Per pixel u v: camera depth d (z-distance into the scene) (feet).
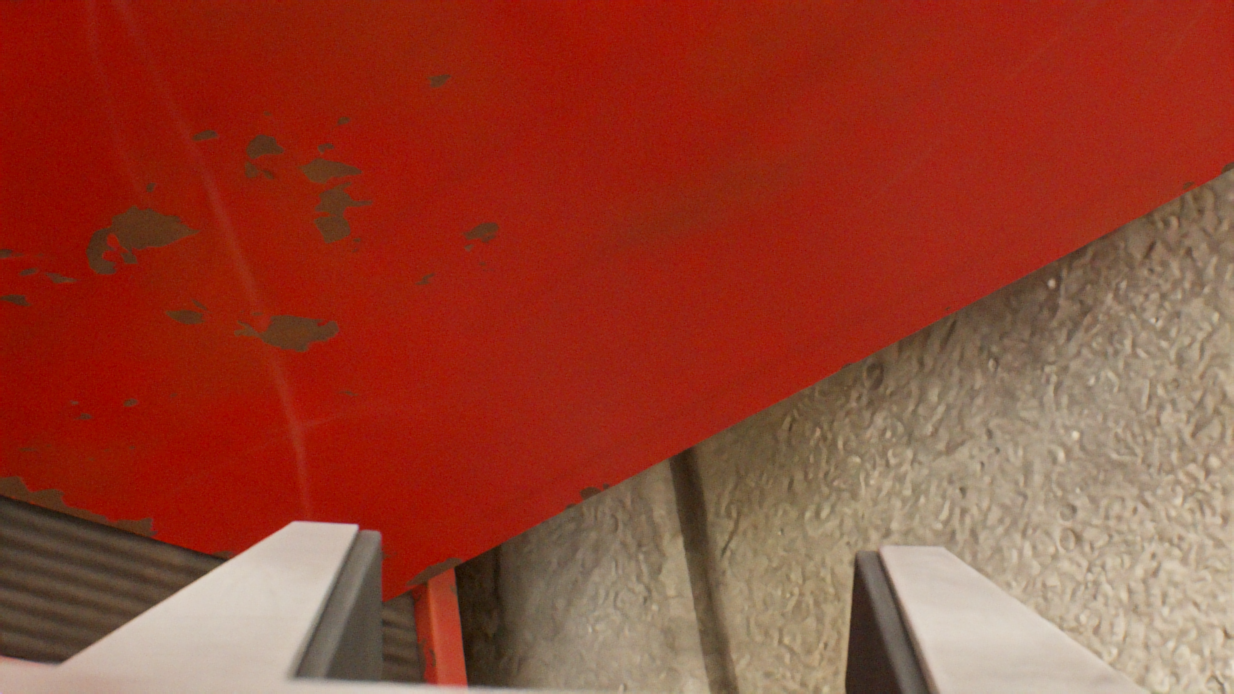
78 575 1.250
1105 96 1.054
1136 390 1.369
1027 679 0.404
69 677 0.208
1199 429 1.327
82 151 0.912
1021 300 1.457
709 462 1.601
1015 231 1.167
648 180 1.047
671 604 1.578
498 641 1.690
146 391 1.136
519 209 1.049
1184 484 1.320
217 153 0.939
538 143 0.994
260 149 0.944
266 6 0.848
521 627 1.677
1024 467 1.407
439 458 1.299
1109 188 1.141
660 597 1.587
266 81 0.897
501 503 1.379
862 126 1.036
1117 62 1.026
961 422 1.455
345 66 0.900
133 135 0.910
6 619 1.180
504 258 1.091
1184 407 1.340
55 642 1.207
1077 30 0.992
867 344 1.263
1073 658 0.419
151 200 0.962
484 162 1.000
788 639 1.490
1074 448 1.386
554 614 1.657
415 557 1.435
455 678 1.512
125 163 0.928
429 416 1.242
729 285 1.170
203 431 1.196
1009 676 0.405
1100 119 1.075
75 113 0.884
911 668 0.417
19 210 0.943
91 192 0.944
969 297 1.230
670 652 1.561
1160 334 1.371
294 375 1.156
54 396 1.118
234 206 0.983
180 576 1.332
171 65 0.869
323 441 1.241
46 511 1.250
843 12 0.941
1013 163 1.098
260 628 0.400
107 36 0.840
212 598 0.416
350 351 1.145
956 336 1.484
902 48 0.977
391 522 1.374
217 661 0.378
